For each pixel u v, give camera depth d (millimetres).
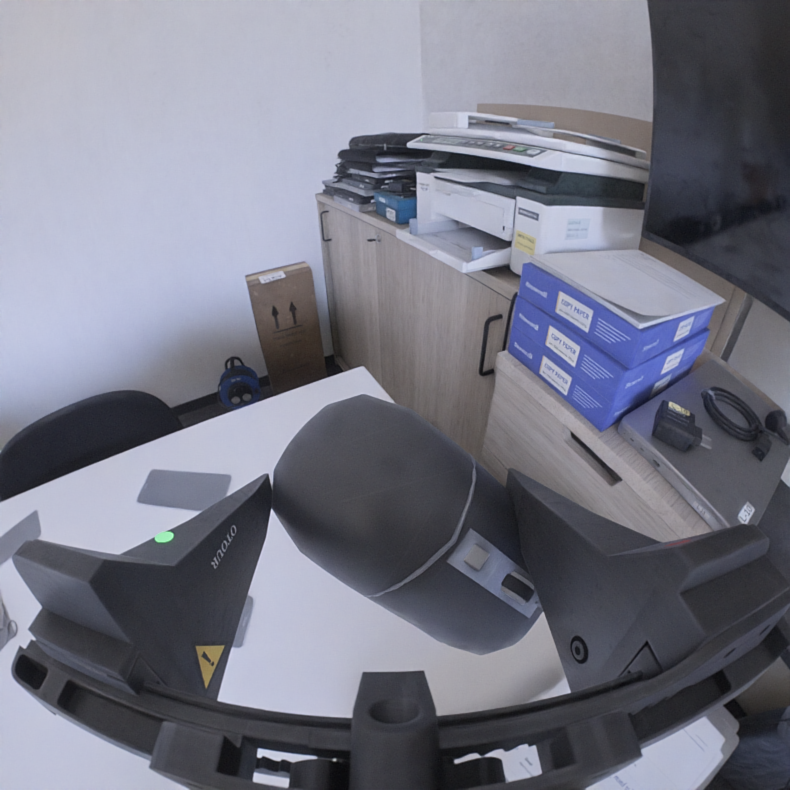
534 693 270
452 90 1162
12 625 255
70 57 567
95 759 164
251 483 113
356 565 99
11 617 264
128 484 475
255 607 352
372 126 1350
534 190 538
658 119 336
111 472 490
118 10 542
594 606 69
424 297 940
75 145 819
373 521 99
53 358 1217
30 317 1064
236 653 308
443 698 277
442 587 99
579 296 433
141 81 811
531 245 586
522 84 882
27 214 845
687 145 320
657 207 421
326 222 1508
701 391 480
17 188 757
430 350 1004
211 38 827
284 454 120
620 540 72
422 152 1203
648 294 427
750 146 232
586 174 529
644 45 472
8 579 307
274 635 329
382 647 322
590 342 439
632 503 421
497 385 640
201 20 753
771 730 253
